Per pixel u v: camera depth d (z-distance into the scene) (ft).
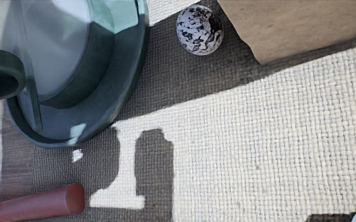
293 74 0.520
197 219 0.564
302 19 0.414
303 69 0.513
